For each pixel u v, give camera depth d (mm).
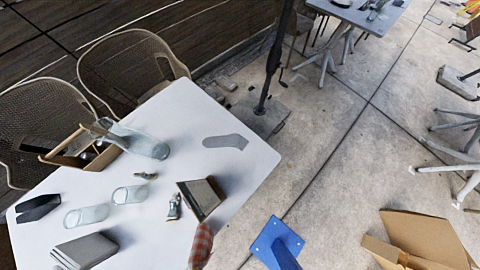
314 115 1389
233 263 907
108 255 352
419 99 1493
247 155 508
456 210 1002
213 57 1553
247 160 501
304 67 1684
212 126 558
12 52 532
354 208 1035
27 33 531
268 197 1082
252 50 1815
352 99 1479
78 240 340
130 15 773
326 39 1954
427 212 1005
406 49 1908
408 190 1079
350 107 1433
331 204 1052
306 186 1111
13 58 545
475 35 1776
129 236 402
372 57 1798
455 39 1953
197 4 1011
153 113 587
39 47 587
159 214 429
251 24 1600
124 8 730
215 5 1119
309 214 1027
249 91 1517
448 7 2712
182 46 1180
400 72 1682
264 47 1847
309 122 1355
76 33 655
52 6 536
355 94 1509
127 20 779
